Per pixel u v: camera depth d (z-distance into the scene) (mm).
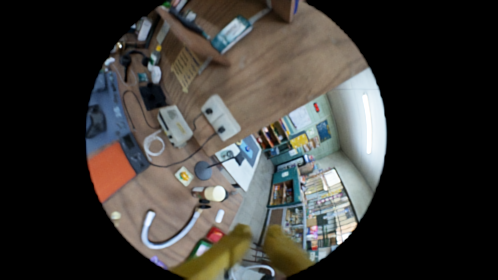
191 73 362
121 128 219
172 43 320
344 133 1568
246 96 325
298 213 1453
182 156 425
